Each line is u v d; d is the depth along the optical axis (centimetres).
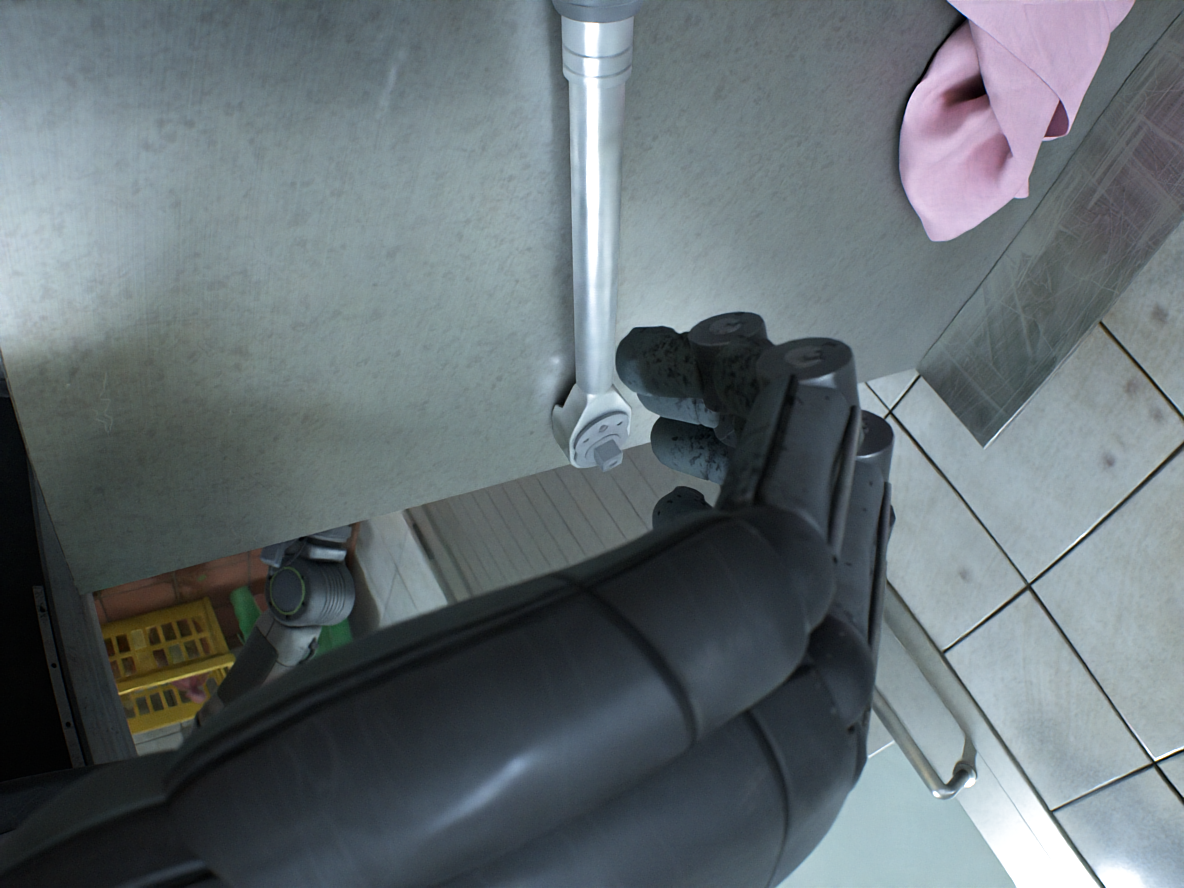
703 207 28.2
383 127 18.2
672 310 32.8
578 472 108.2
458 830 6.7
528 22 17.8
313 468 27.6
